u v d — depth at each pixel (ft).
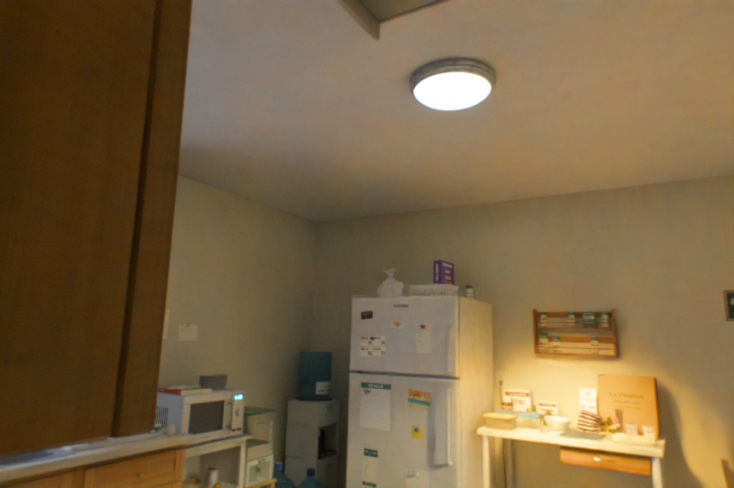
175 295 11.072
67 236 0.589
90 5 0.634
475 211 13.116
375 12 1.196
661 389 10.514
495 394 12.142
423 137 8.918
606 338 11.134
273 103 7.768
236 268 12.658
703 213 10.637
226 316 12.275
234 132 8.913
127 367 0.642
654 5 5.369
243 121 8.447
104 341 0.618
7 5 0.554
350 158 10.043
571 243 11.823
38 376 0.554
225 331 12.218
